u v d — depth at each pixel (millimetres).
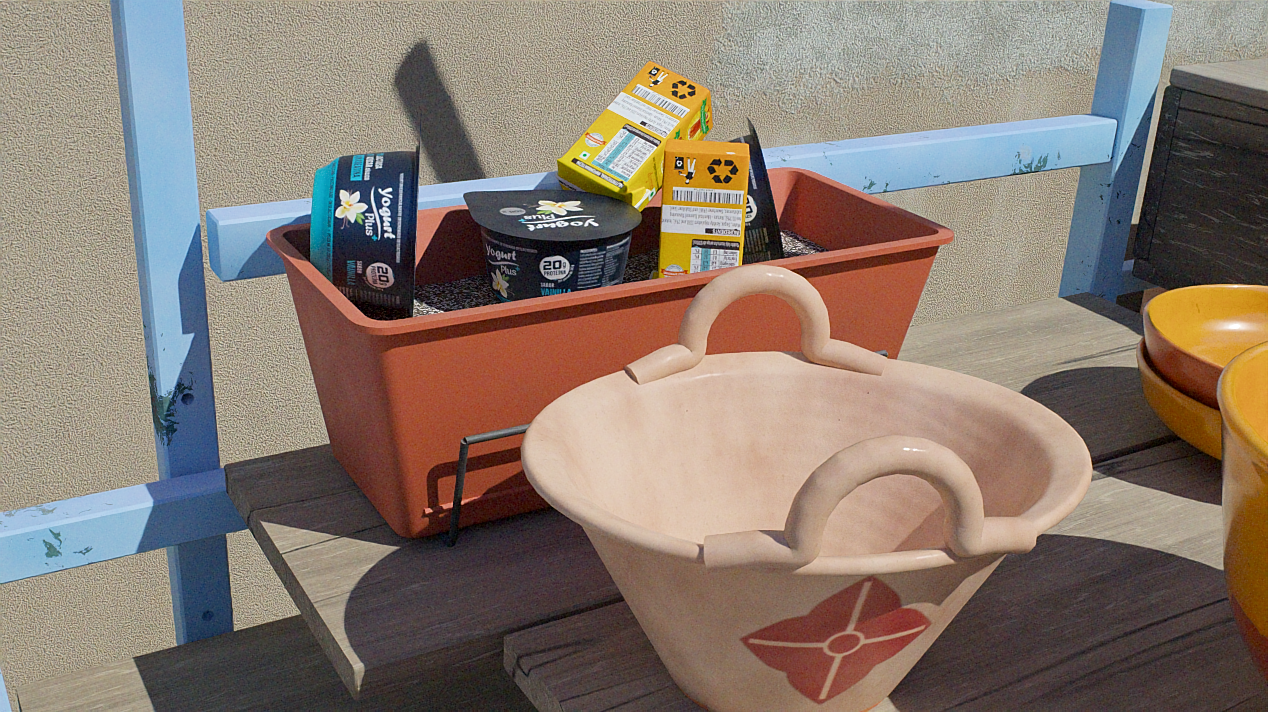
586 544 809
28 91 1333
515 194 878
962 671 709
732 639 609
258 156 1475
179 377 888
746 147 836
